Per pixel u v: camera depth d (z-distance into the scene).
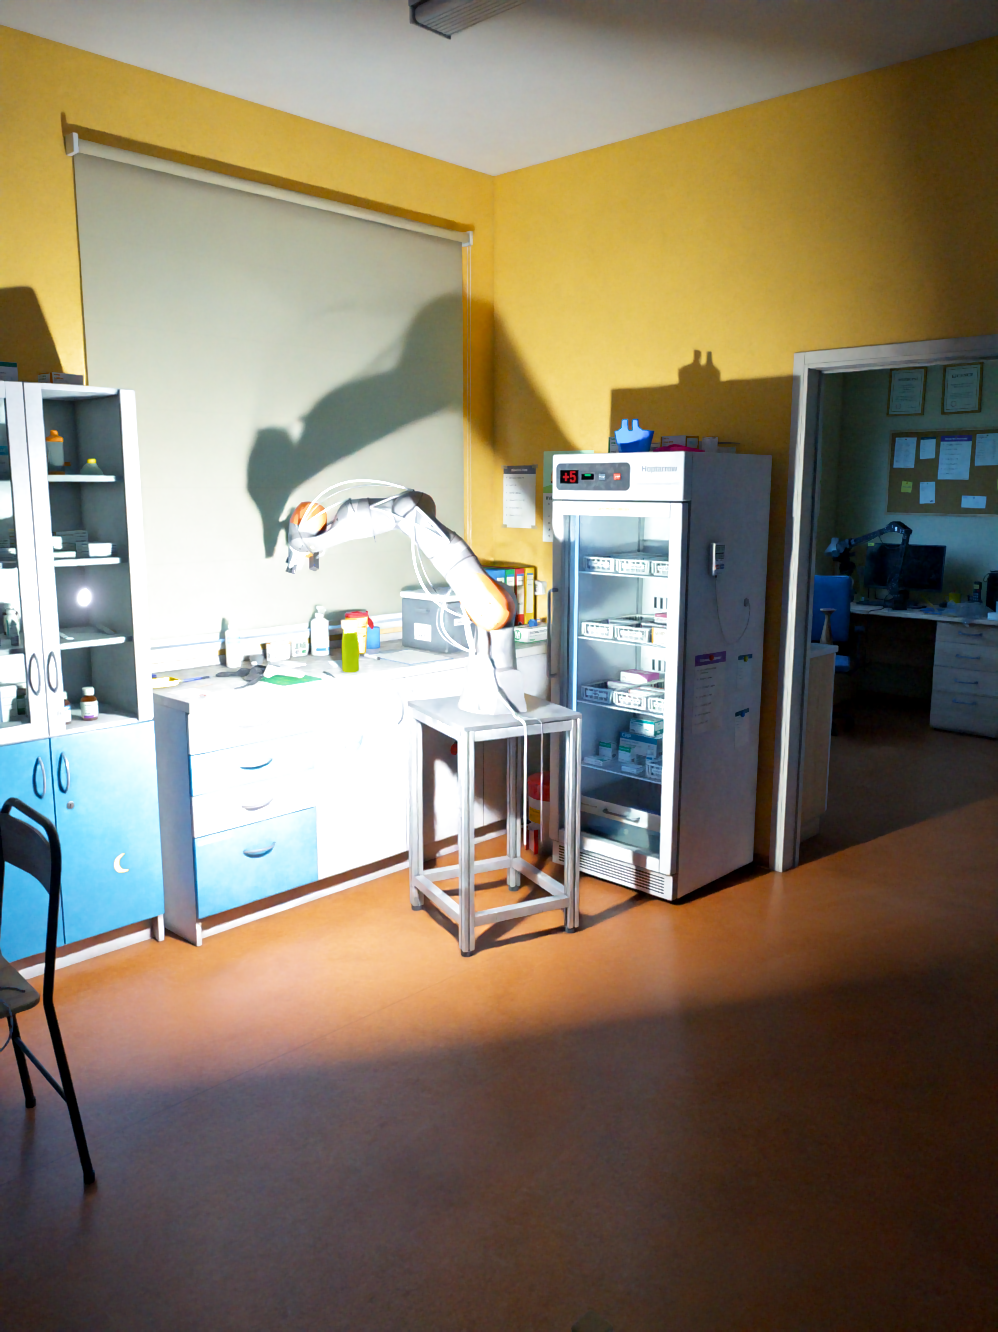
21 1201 2.287
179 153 3.745
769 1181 2.359
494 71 3.634
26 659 3.127
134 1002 3.169
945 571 7.276
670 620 3.699
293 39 3.376
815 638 6.929
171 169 3.675
